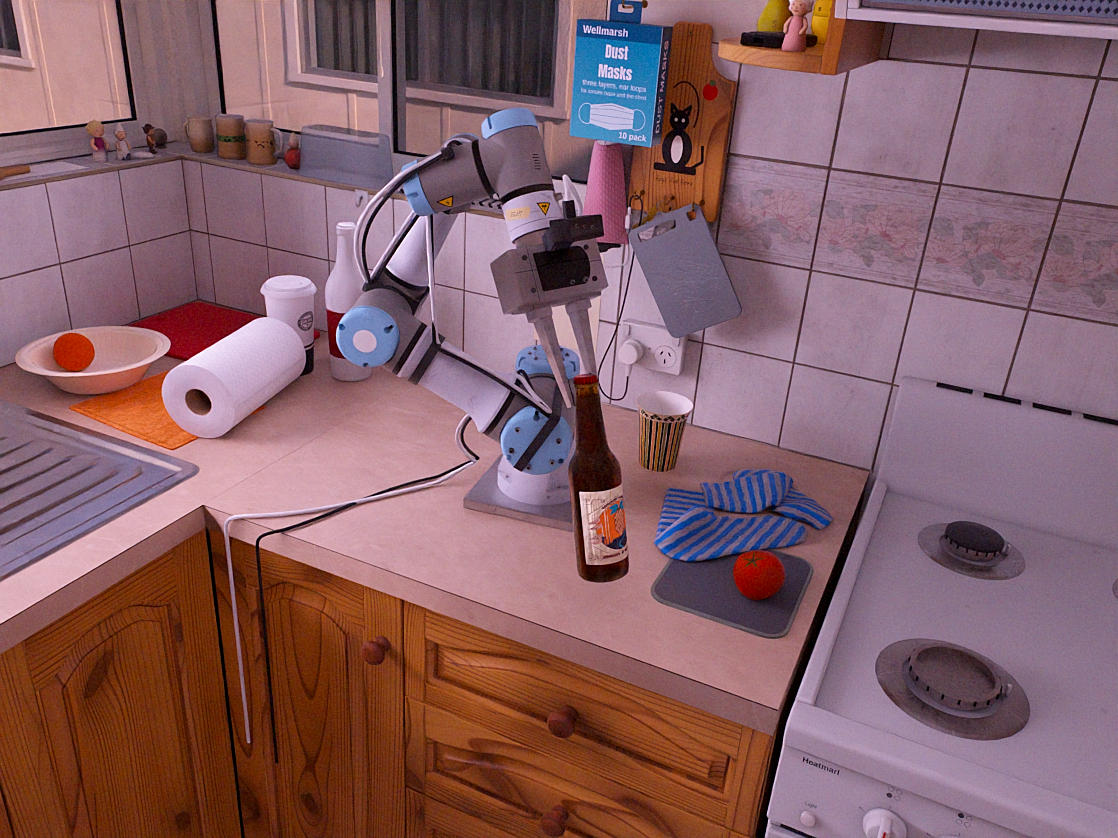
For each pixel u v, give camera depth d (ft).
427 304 5.852
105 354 5.587
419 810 4.526
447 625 3.967
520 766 4.146
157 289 6.341
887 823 3.060
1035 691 3.414
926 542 4.264
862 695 3.331
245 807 5.205
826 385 4.933
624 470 4.835
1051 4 2.705
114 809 4.338
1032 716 3.295
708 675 3.458
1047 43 3.965
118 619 4.115
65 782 4.075
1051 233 4.226
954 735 3.181
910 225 4.461
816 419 5.027
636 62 4.441
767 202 4.710
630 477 4.772
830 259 4.680
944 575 4.052
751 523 4.394
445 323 5.846
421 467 4.723
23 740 3.770
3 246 5.288
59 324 5.727
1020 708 3.312
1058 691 3.423
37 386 5.271
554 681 3.847
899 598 3.876
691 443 5.165
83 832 4.237
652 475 4.806
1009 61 4.046
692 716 3.572
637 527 4.346
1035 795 2.919
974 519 4.502
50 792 3.964
